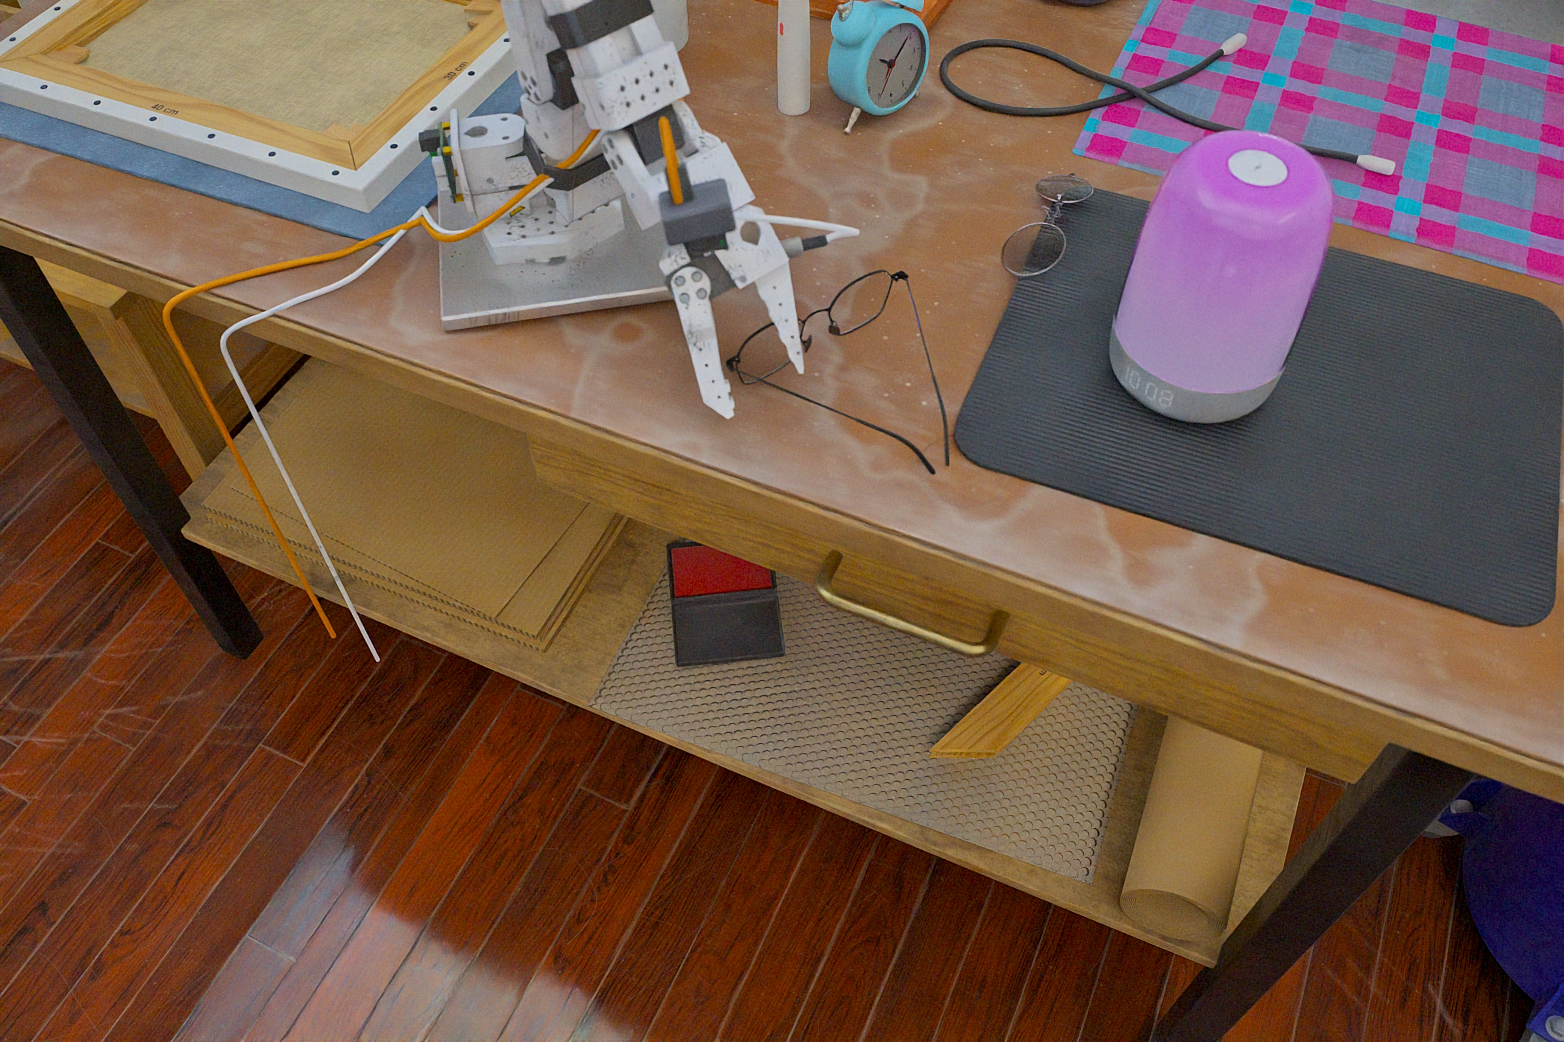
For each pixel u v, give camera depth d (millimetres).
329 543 1303
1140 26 1012
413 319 811
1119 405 753
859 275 832
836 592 770
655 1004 1288
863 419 753
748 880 1369
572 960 1316
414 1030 1273
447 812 1420
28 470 1740
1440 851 1376
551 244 808
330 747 1472
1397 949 1310
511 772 1450
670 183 619
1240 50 990
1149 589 676
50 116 953
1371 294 811
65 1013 1283
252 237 865
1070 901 1097
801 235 857
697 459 736
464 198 797
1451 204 872
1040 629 757
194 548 1390
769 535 807
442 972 1309
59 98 933
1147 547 693
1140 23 1015
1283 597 672
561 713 1498
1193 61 981
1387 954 1307
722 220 622
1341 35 1004
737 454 738
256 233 867
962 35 1008
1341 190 882
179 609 1594
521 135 782
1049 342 786
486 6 1010
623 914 1346
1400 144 915
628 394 768
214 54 992
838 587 818
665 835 1401
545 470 867
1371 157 890
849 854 1386
